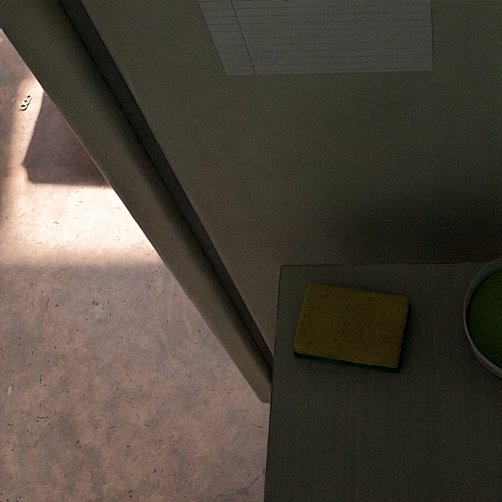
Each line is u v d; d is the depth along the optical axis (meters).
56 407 1.564
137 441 1.534
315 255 0.927
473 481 0.708
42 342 1.623
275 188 0.789
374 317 0.746
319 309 0.750
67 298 1.666
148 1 0.557
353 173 0.766
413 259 0.942
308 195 0.802
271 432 0.727
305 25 0.580
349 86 0.646
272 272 0.968
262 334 1.168
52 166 1.808
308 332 0.740
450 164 0.755
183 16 0.570
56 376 1.591
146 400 1.569
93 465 1.514
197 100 0.659
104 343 1.622
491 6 0.567
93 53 0.625
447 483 0.707
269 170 0.759
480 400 0.740
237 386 1.581
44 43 0.593
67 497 1.488
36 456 1.521
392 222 0.857
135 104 0.684
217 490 1.493
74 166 1.808
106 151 0.724
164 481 1.500
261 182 0.778
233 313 1.100
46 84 0.638
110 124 0.689
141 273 1.691
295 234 0.879
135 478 1.503
